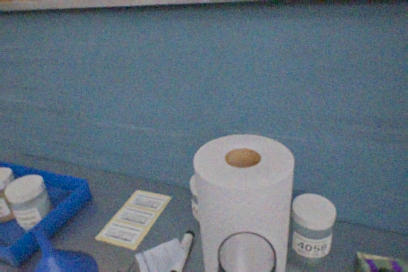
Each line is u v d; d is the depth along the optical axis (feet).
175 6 1.643
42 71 2.284
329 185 1.795
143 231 1.894
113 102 2.152
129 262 1.696
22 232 1.948
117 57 1.953
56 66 2.203
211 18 1.598
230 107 1.805
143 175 2.397
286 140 1.765
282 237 1.240
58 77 2.248
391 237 1.730
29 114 2.596
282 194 1.112
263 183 1.061
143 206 2.099
